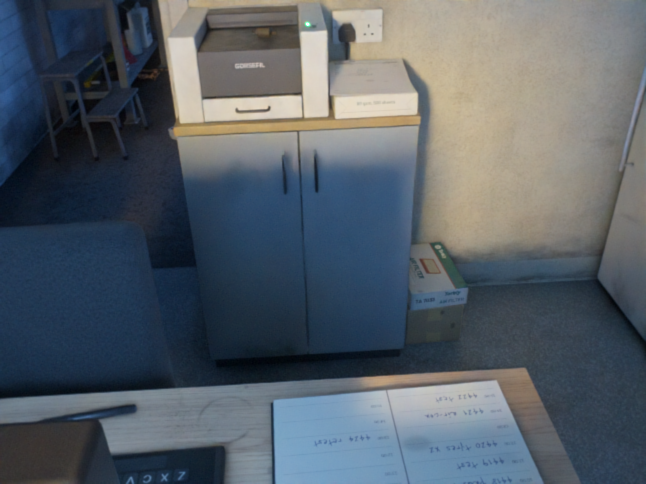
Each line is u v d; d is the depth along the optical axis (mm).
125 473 685
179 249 2515
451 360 1912
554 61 1824
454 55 1799
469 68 1822
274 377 1871
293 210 1586
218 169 1515
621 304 2024
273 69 1409
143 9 4501
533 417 760
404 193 1577
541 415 762
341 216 1603
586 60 1828
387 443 719
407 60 1800
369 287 1726
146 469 689
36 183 3091
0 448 223
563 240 2158
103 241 800
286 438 730
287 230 1616
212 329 1775
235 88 1428
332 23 1710
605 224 2133
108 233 803
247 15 1564
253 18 1568
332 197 1572
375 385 814
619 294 2034
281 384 821
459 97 1867
